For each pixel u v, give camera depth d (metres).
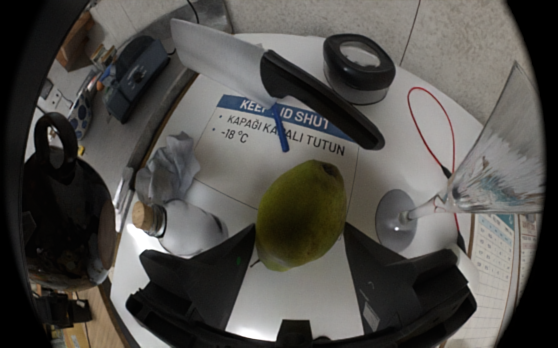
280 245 0.088
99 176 0.081
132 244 0.168
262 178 0.175
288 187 0.093
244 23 0.336
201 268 0.060
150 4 0.295
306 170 0.095
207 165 0.192
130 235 0.174
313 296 0.124
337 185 0.093
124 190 0.199
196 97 0.246
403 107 0.179
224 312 0.071
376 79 0.147
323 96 0.135
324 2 0.224
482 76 0.098
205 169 0.191
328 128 0.184
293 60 0.240
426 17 0.127
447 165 0.135
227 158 0.191
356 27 0.238
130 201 0.207
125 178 0.200
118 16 0.328
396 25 0.182
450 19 0.092
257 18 0.313
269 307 0.126
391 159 0.158
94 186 0.068
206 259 0.073
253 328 0.118
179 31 0.134
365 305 0.062
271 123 0.198
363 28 0.231
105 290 0.167
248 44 0.127
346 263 0.130
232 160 0.189
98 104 0.451
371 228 0.137
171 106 0.287
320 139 0.181
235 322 0.122
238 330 0.118
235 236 0.100
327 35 0.288
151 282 0.053
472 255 0.077
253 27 0.341
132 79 0.240
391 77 0.147
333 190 0.089
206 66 0.179
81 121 0.332
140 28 0.401
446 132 0.151
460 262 0.061
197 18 0.312
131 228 0.178
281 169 0.175
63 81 0.543
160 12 0.329
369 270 0.067
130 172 0.210
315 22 0.273
